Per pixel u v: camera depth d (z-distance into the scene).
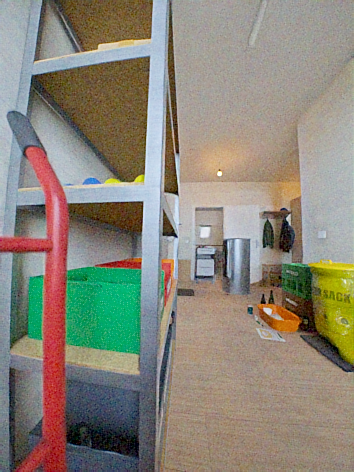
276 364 0.954
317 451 0.511
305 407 0.672
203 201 3.780
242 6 0.933
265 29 1.037
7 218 0.316
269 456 0.502
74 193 0.302
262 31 1.048
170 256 3.807
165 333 0.417
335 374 0.857
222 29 1.050
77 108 0.457
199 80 1.420
